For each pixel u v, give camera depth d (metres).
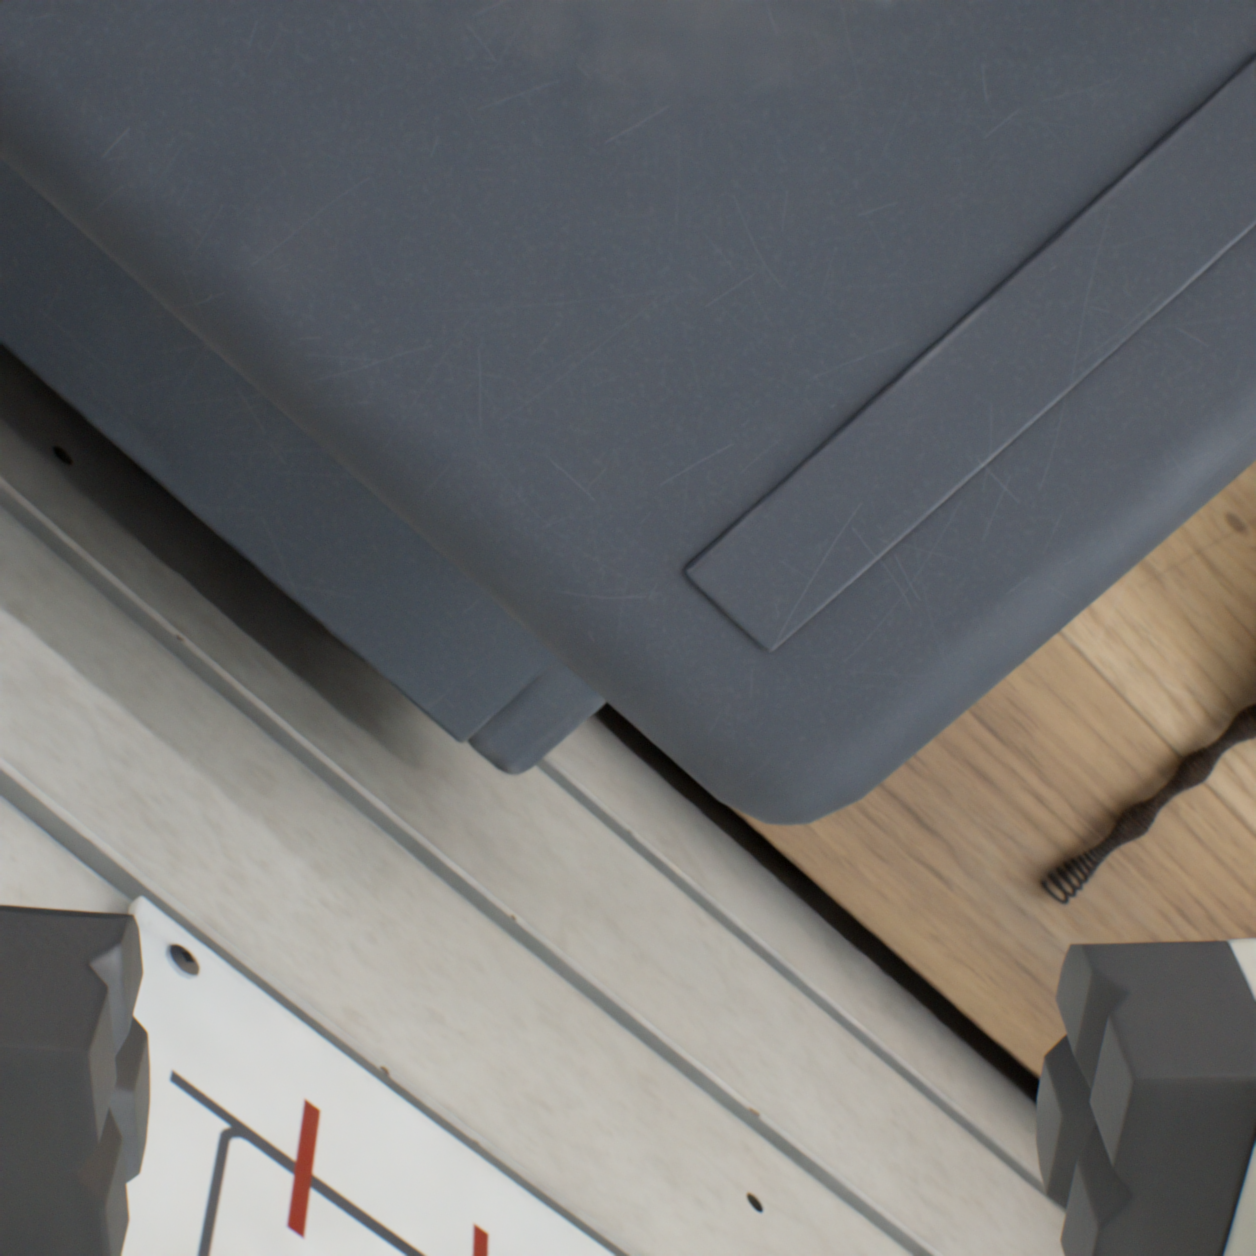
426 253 0.318
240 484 0.505
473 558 0.343
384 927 0.497
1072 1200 0.130
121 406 0.496
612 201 0.315
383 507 0.508
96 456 0.553
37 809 0.424
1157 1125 0.120
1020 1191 0.700
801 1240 0.547
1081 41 0.307
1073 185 0.316
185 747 0.484
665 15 0.304
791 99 0.310
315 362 0.326
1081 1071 0.135
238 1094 0.393
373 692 0.586
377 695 0.586
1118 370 0.328
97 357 0.490
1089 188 0.316
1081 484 0.336
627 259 0.319
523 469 0.332
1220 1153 0.121
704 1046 0.589
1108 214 0.316
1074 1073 0.135
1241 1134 0.121
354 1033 0.454
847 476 0.333
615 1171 0.499
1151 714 0.696
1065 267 0.320
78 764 0.443
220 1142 0.378
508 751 0.536
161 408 0.496
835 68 0.308
